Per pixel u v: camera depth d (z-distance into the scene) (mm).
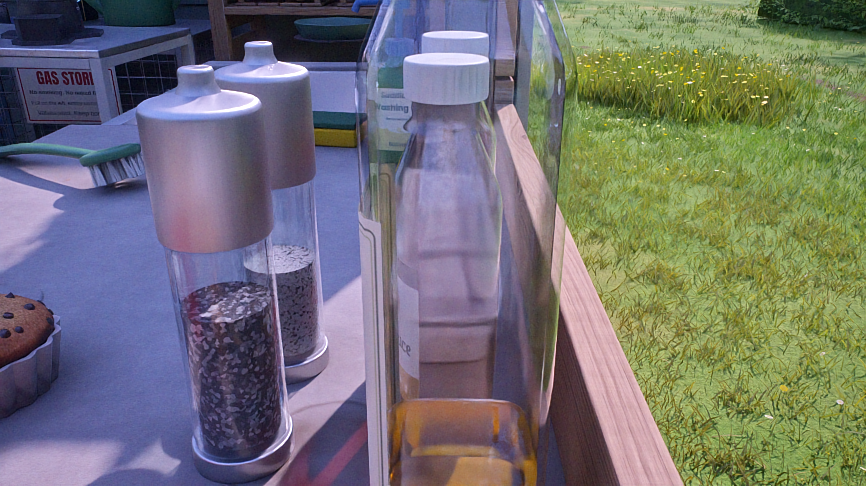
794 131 5817
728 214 4048
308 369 401
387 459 222
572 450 307
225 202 273
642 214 3962
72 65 1446
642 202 4311
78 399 387
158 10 2189
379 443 222
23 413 376
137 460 340
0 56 1452
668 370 2540
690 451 2161
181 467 336
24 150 769
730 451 2125
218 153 265
